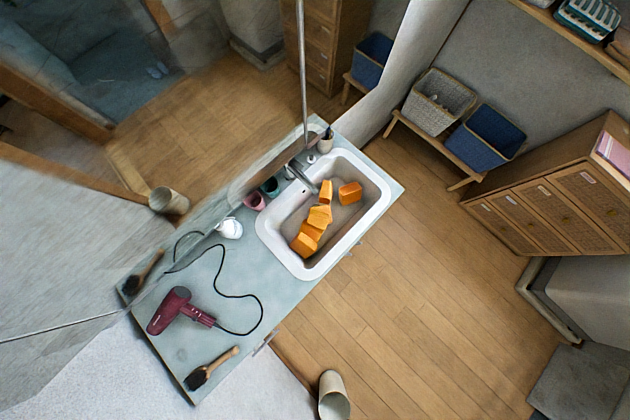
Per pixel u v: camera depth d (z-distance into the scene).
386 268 1.486
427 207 1.609
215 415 0.638
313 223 0.732
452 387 1.269
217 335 0.641
